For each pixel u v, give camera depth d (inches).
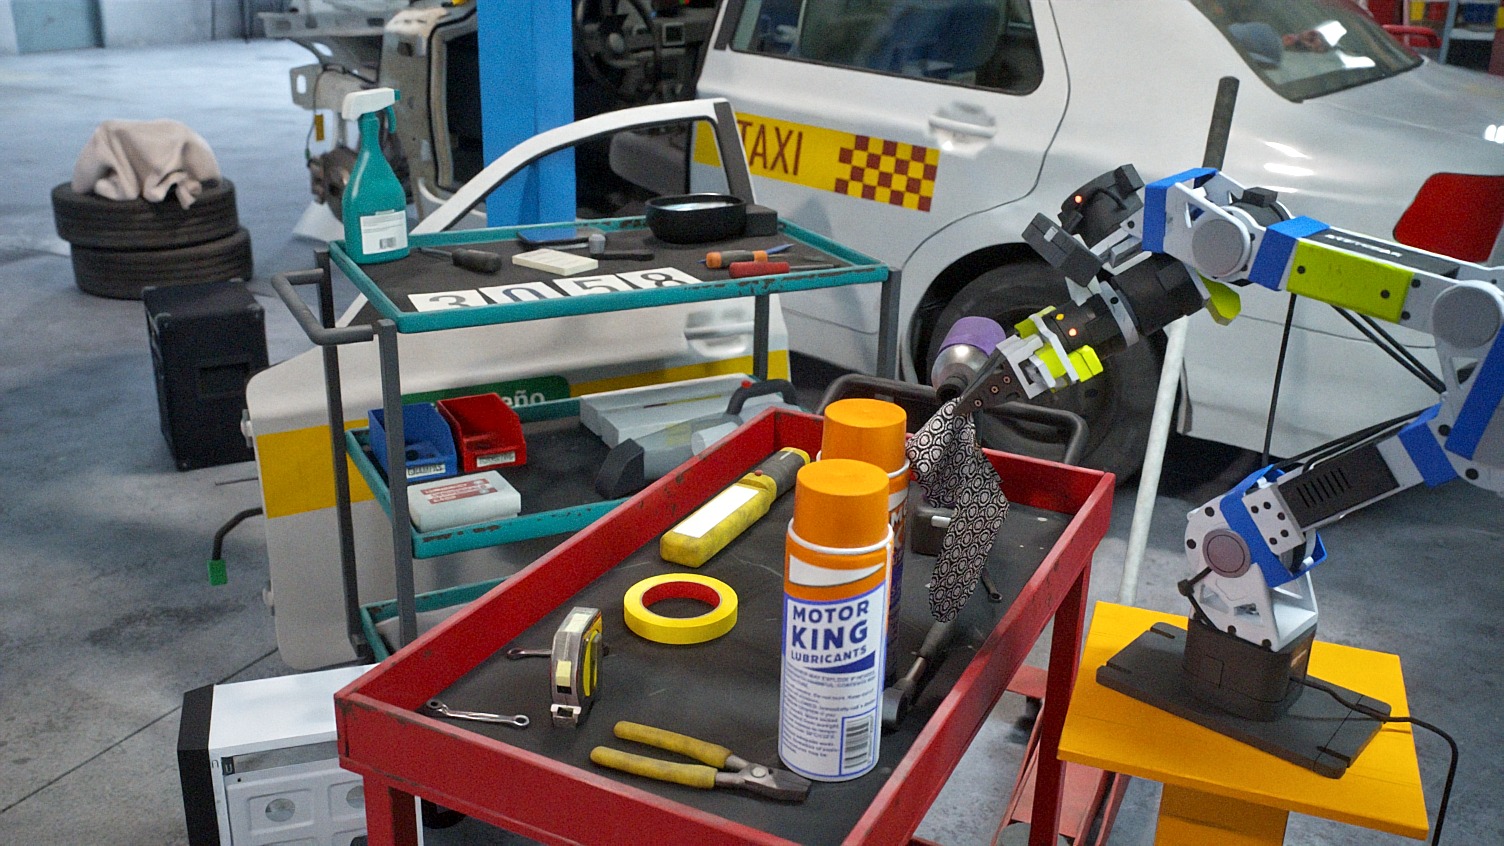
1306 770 42.46
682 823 37.37
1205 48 118.17
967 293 134.12
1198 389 123.08
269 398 98.38
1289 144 114.03
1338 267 39.05
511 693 46.80
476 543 79.88
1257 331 118.65
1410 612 117.61
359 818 73.74
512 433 93.39
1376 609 117.92
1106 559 125.46
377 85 183.69
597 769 42.84
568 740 44.27
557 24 113.07
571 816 39.27
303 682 75.64
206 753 69.51
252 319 136.60
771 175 141.00
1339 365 116.27
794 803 41.50
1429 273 37.73
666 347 111.41
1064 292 127.84
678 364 112.00
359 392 100.86
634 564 56.20
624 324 110.53
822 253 92.87
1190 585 44.52
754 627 51.55
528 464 91.70
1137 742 43.58
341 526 94.49
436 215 106.20
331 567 101.89
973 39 175.29
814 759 42.30
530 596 50.76
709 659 49.27
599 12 180.78
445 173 174.02
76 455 141.65
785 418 67.50
